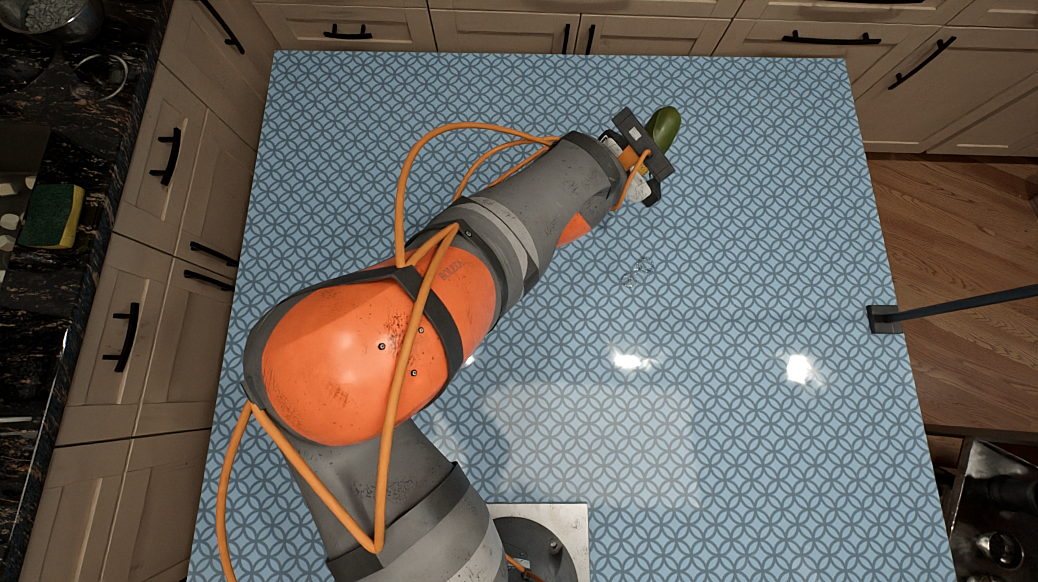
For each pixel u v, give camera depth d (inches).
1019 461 39.87
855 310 35.60
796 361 34.50
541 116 39.56
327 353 10.80
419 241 15.05
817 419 33.44
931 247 68.50
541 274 19.81
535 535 29.27
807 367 34.40
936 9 42.69
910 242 68.65
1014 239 69.07
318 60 40.62
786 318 35.34
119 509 32.62
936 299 66.43
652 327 34.98
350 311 11.17
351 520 12.29
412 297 11.77
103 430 31.16
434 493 13.74
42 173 30.19
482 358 34.15
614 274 36.01
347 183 37.62
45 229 28.00
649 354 34.45
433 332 12.05
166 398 36.82
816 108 40.25
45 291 28.17
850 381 34.19
